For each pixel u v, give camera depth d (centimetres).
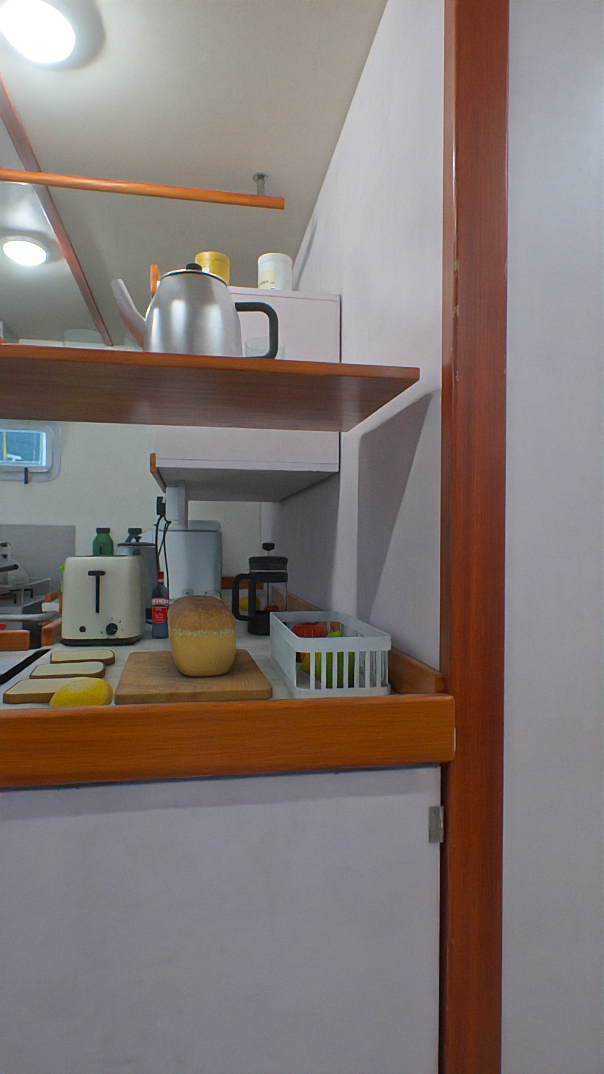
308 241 179.9
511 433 77.8
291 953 73.6
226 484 168.9
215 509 299.4
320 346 137.0
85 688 76.7
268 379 83.2
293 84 125.4
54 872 69.0
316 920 74.1
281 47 116.0
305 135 141.0
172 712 69.1
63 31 109.0
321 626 114.2
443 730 74.5
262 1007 73.0
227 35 113.4
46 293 231.6
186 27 111.7
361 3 106.5
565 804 79.3
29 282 221.9
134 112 133.8
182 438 131.9
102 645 133.6
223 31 112.5
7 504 283.3
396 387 87.0
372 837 75.3
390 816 75.6
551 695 78.9
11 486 283.5
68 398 95.0
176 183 160.2
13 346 74.3
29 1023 68.6
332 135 140.9
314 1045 74.1
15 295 233.7
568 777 79.4
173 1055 71.3
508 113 76.5
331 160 149.6
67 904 69.2
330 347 137.3
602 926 80.3
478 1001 76.1
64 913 69.2
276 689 94.4
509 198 77.6
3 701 85.4
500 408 76.3
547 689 78.8
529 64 78.0
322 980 74.3
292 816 73.6
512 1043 78.2
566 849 79.3
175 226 181.9
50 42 110.0
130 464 292.5
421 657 88.2
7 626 225.2
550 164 78.6
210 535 237.7
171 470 137.1
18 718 66.3
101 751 67.8
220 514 299.8
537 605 78.5
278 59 118.9
